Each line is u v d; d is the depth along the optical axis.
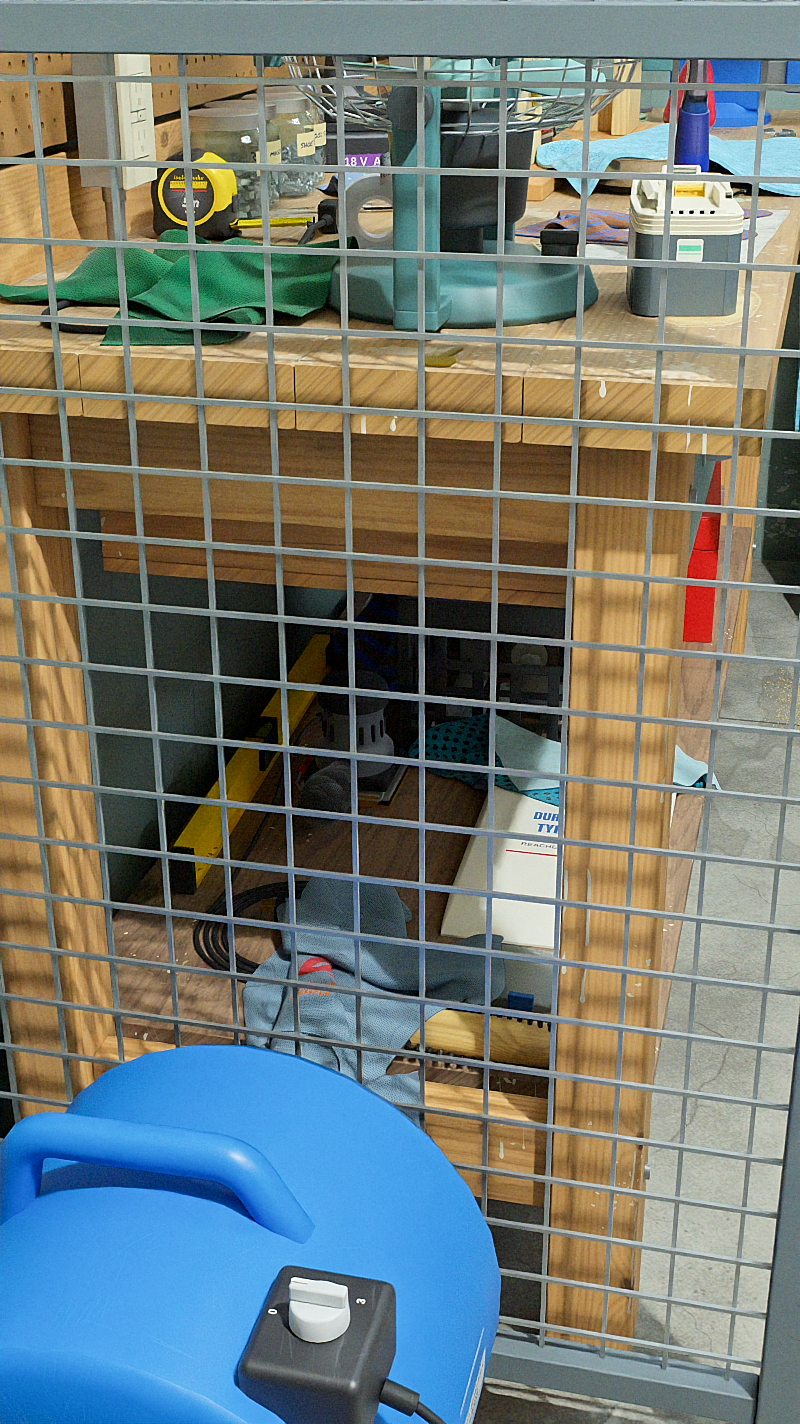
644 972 1.221
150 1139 1.087
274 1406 0.975
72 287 1.333
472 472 1.216
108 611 1.739
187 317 1.271
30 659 1.238
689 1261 1.638
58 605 1.370
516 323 1.256
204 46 1.019
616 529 1.189
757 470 2.813
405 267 1.189
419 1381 1.090
